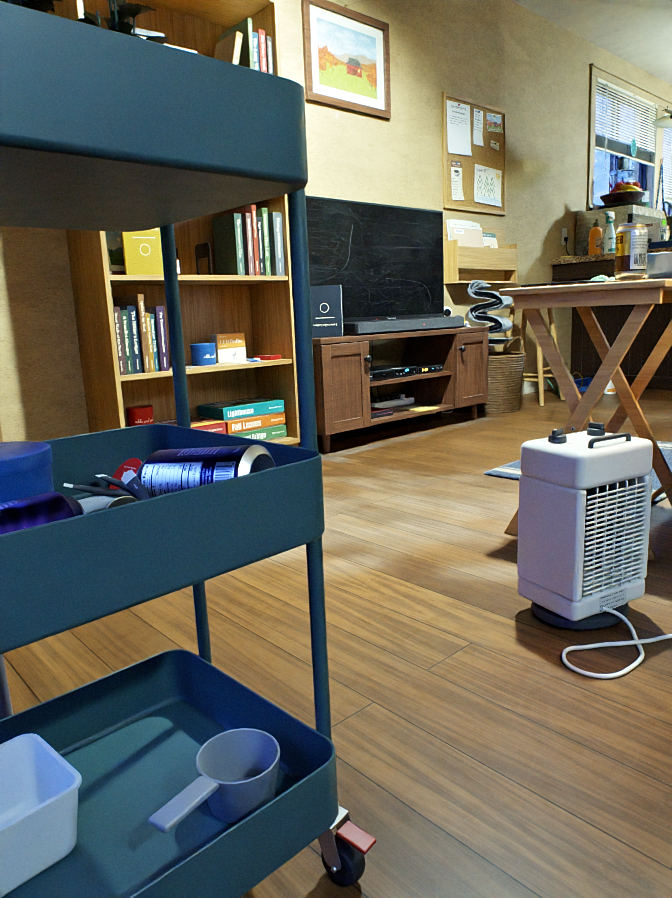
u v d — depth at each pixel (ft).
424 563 5.061
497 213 13.101
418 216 10.707
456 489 7.107
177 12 8.097
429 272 11.061
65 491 2.326
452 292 12.520
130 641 4.015
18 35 1.148
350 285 9.876
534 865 2.257
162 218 2.086
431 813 2.523
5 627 1.256
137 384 8.372
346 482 7.611
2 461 1.727
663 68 16.656
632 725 2.992
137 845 1.978
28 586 1.279
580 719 3.057
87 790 2.225
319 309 9.093
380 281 10.297
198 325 8.862
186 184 1.585
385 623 4.109
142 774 2.297
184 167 1.422
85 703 2.474
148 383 8.473
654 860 2.248
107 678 2.528
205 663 2.604
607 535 3.879
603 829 2.399
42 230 7.402
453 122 11.892
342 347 8.998
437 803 2.574
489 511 6.284
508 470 7.682
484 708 3.181
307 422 1.925
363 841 2.138
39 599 1.297
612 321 14.966
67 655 3.871
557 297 4.897
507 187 13.312
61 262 7.589
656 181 17.891
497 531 5.710
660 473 5.799
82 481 2.367
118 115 1.293
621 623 3.961
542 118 13.869
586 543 3.703
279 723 2.282
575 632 3.880
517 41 12.956
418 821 2.486
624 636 3.804
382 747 2.928
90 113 1.254
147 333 7.504
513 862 2.275
